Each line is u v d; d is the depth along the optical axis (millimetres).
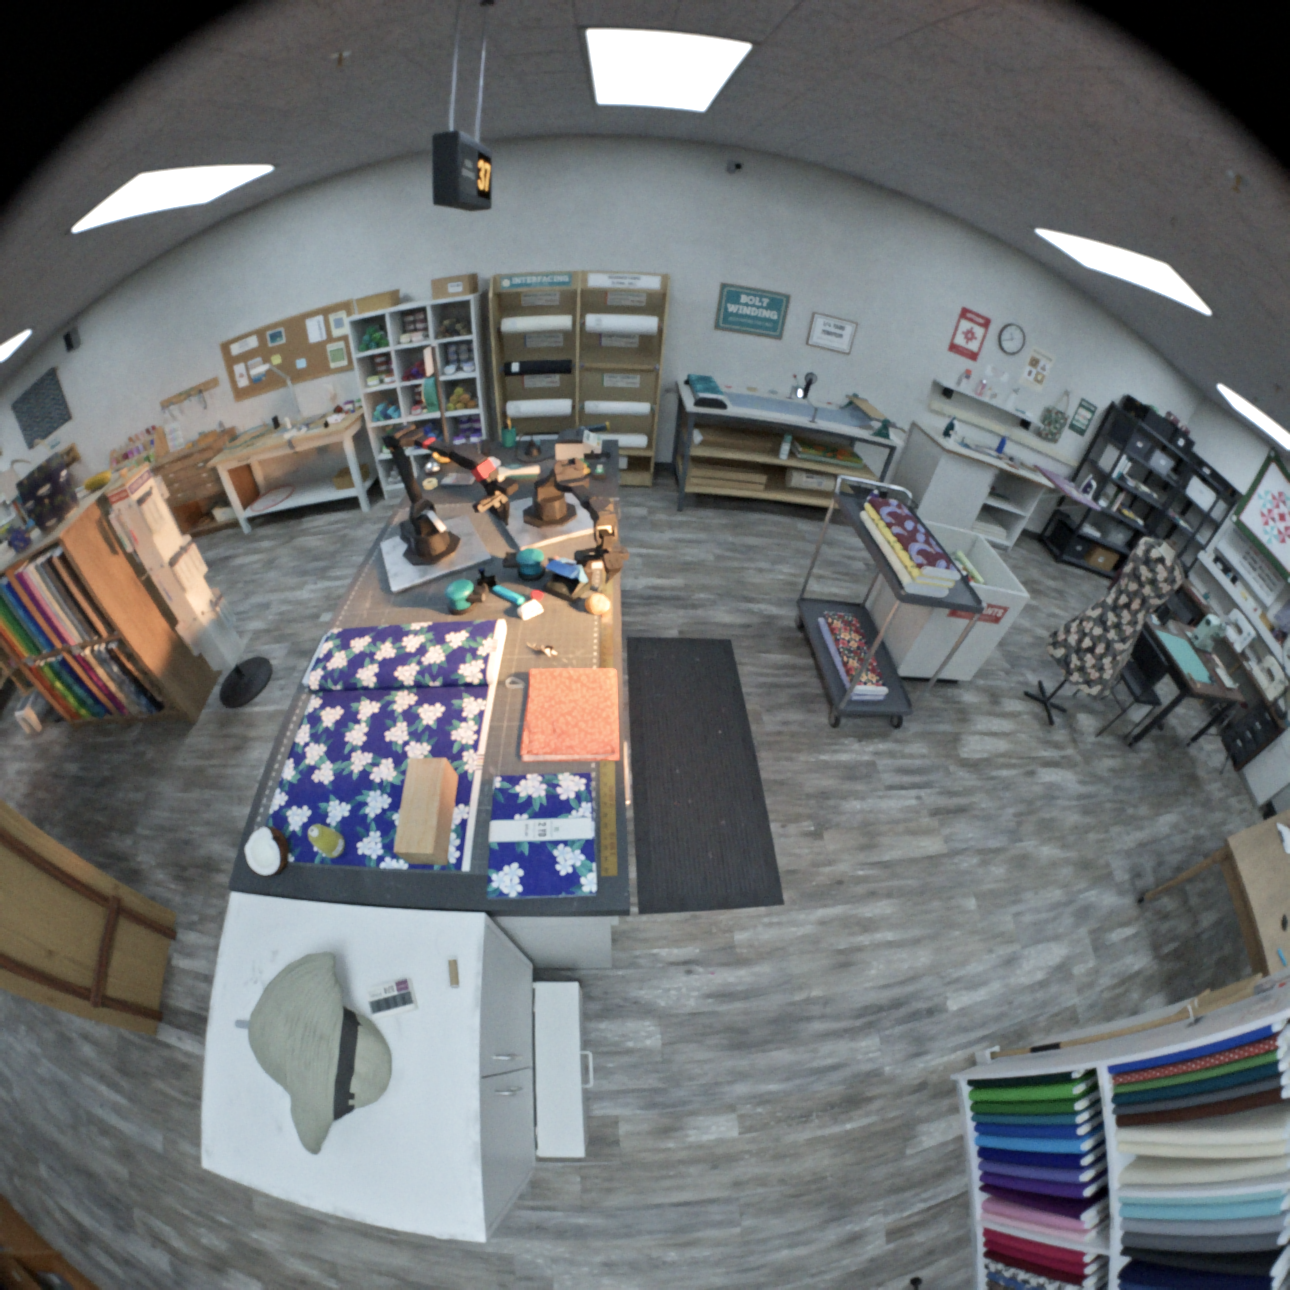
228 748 2015
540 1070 1187
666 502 3607
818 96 738
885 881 1977
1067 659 2369
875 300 2591
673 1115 1409
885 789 2251
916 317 2657
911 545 1710
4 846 594
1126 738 2713
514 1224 1119
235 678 2247
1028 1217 869
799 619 2794
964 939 1834
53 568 1021
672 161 1751
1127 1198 553
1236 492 2437
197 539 3187
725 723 2373
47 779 1645
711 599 2929
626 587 2923
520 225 2073
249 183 854
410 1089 661
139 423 2254
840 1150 1341
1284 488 1685
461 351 2748
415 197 1703
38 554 990
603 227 2166
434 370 1700
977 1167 1206
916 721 2528
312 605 2667
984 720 2601
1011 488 3798
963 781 2324
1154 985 1654
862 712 2313
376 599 1382
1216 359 1204
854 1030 1610
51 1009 967
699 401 2802
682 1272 1063
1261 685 2409
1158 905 1937
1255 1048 392
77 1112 752
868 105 701
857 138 1080
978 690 2747
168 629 1780
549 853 962
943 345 2823
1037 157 550
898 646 2539
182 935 1450
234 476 2940
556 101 975
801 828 2096
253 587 2764
